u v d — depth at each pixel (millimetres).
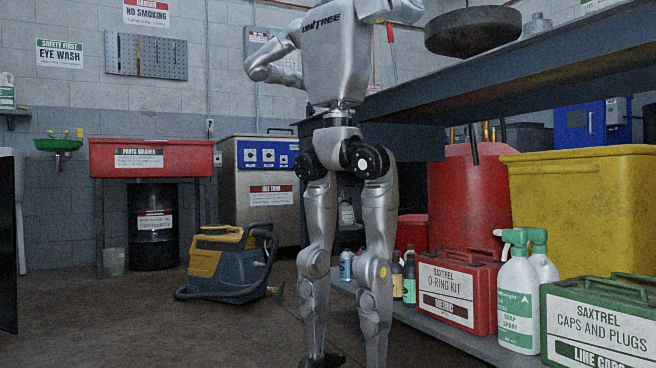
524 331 959
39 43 3117
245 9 3812
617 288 866
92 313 2018
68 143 2896
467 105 1521
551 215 1305
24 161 2913
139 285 2570
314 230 1349
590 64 1003
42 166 3120
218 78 3699
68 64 3197
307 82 1257
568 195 1251
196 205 3507
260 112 3866
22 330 1796
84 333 1743
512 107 1382
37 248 3102
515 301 974
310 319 1313
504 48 867
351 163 1183
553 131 3339
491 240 1628
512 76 880
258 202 3149
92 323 1869
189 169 2999
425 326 1167
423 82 1137
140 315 1971
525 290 957
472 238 1643
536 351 959
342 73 1169
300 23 1305
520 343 966
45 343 1639
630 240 1122
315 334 1320
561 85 1224
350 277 1732
